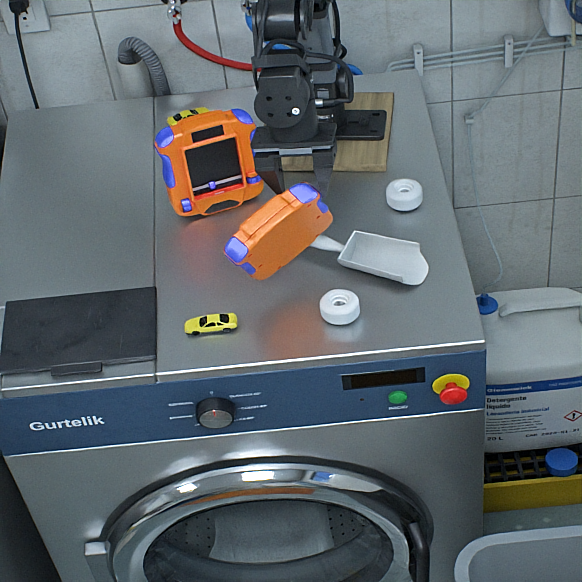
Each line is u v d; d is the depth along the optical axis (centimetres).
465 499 215.7
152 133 225.2
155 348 187.5
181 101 231.0
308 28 166.0
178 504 203.7
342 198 208.8
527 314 273.2
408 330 187.2
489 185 267.2
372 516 209.5
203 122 195.8
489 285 290.3
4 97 242.1
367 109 221.9
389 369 187.8
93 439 195.9
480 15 235.2
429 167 212.4
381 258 197.2
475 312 188.6
